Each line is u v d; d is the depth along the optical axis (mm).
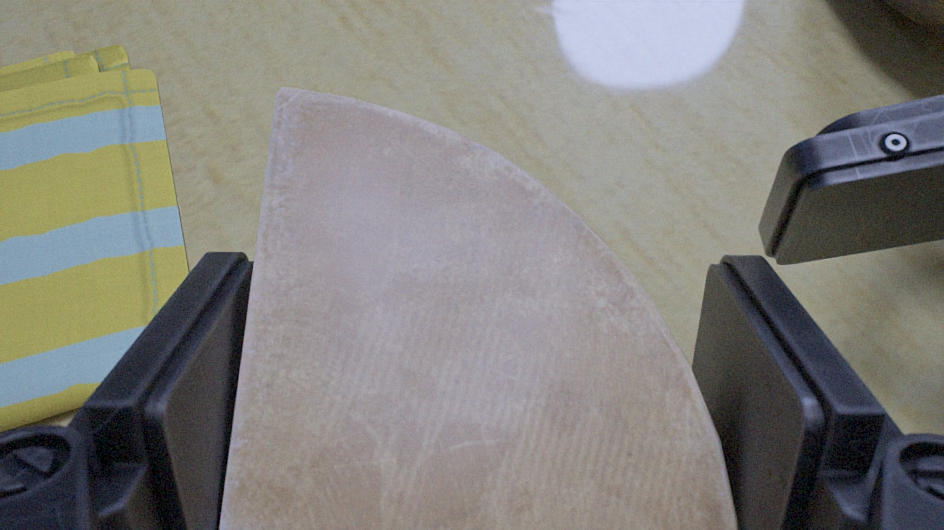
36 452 73
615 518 95
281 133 108
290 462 96
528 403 98
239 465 96
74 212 201
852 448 76
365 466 96
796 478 80
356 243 104
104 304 190
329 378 99
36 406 175
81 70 223
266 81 226
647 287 198
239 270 105
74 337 184
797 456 79
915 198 106
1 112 215
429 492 95
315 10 238
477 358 100
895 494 67
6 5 237
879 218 111
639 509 95
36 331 186
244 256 110
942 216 113
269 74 227
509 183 107
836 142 99
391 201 106
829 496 76
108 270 194
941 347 192
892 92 227
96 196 203
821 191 100
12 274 193
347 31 235
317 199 105
